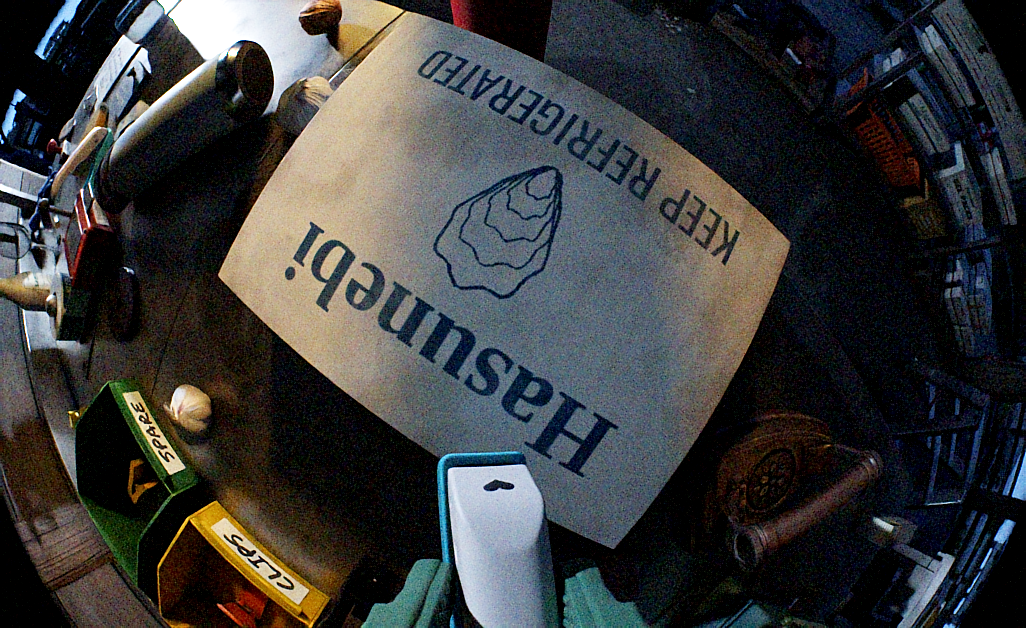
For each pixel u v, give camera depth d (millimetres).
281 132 263
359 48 267
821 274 1171
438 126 186
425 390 182
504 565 83
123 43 256
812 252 1172
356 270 183
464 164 186
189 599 208
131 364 251
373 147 185
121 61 255
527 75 188
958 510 1172
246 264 182
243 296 181
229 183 260
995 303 1160
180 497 213
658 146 188
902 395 1169
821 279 1170
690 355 185
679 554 258
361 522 254
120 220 255
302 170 184
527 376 183
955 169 570
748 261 187
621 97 1173
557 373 183
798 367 265
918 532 1150
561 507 181
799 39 1044
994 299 1167
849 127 1038
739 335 186
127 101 241
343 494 254
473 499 97
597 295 185
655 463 183
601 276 185
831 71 1221
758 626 169
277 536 251
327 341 181
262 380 256
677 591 256
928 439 871
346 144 185
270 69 239
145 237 256
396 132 186
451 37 188
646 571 257
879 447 265
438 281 184
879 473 146
